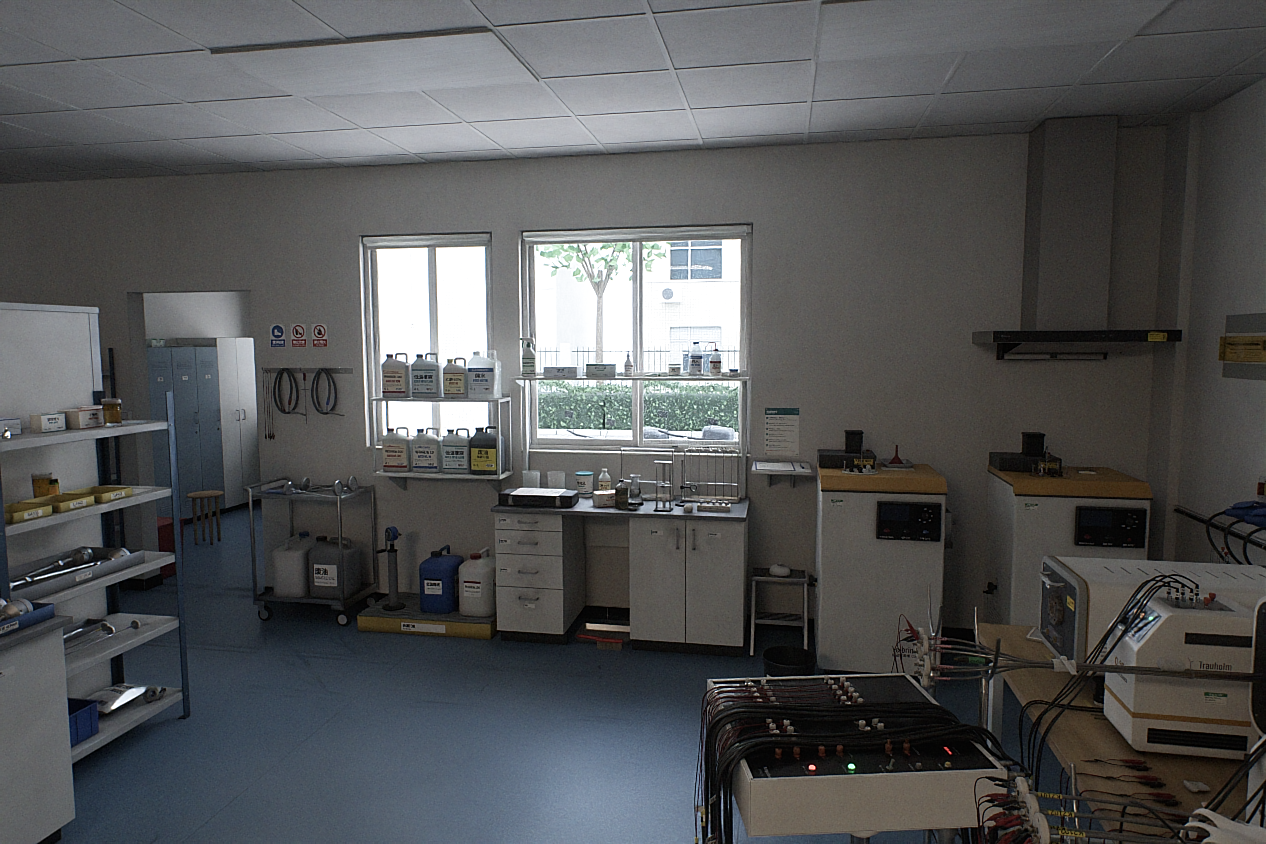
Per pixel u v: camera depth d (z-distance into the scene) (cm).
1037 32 304.2
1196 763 197.5
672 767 343.9
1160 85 372.8
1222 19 297.1
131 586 597.4
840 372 486.2
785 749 160.3
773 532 503.1
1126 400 457.6
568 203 508.5
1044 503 403.0
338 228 540.1
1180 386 428.5
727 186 488.7
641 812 311.0
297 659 463.9
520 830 299.9
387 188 530.8
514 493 478.4
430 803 317.8
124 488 361.3
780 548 503.2
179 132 447.3
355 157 505.9
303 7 282.3
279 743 366.3
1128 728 202.8
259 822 305.9
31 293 591.2
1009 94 384.6
